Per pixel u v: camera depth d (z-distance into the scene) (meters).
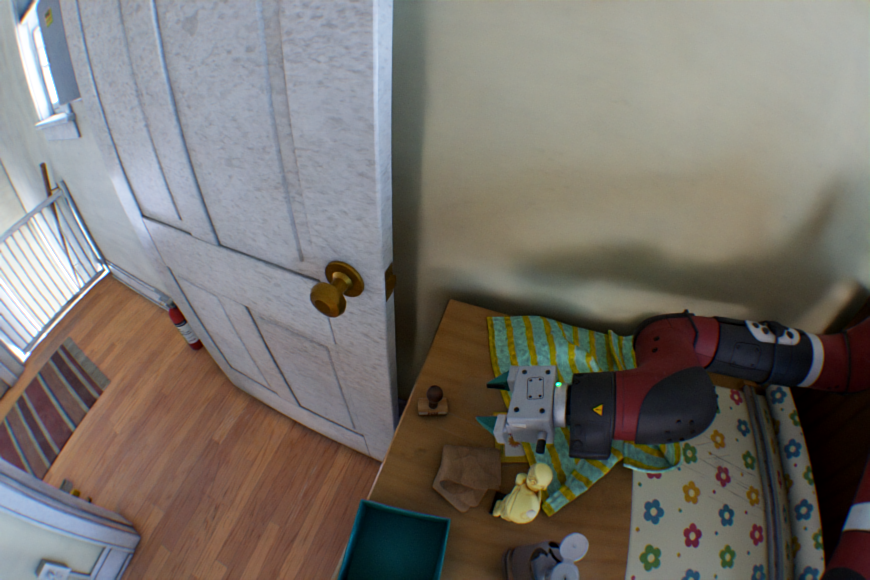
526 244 0.568
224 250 0.532
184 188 0.462
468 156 0.498
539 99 0.404
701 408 0.255
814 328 0.409
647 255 0.493
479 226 0.577
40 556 0.303
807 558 0.180
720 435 0.427
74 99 0.565
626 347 0.570
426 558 0.325
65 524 0.418
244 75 0.292
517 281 0.628
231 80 0.301
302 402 0.961
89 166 0.938
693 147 0.356
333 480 1.018
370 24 0.222
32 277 2.808
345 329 0.536
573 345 0.537
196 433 1.062
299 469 1.032
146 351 1.300
